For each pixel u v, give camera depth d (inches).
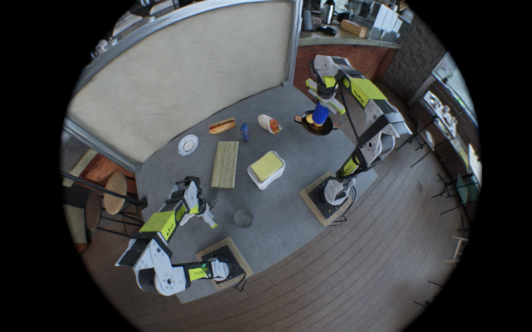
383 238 44.96
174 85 20.13
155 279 5.45
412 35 41.16
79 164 16.18
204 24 14.00
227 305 36.03
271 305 36.67
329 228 48.34
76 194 47.62
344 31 41.22
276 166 21.95
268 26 19.68
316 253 44.85
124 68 11.19
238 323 32.57
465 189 32.37
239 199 24.76
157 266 5.98
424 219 45.54
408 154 60.87
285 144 28.93
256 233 22.53
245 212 22.62
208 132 30.29
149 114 20.94
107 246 38.55
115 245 39.88
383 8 24.81
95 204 21.46
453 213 43.55
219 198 24.77
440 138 35.39
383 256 41.62
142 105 18.43
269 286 40.10
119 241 41.24
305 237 22.19
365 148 11.04
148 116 21.03
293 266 43.21
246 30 18.60
